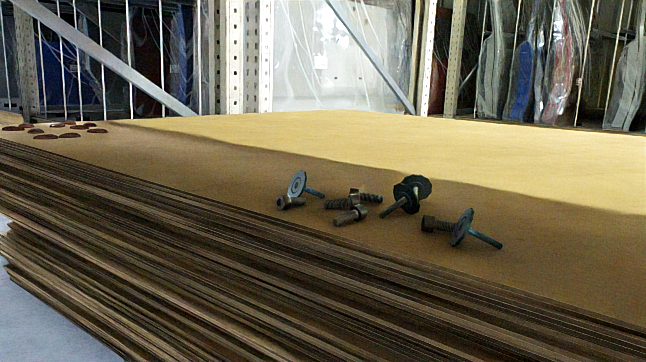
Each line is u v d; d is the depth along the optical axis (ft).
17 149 3.099
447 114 16.050
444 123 5.374
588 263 1.454
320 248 1.638
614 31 17.058
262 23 6.634
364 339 1.727
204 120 4.767
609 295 1.246
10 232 3.885
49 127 3.876
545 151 3.619
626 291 1.275
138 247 2.539
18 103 14.315
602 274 1.378
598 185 2.529
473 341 1.487
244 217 1.857
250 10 6.689
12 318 3.414
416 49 9.857
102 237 2.742
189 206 2.122
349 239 1.576
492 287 1.299
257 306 2.002
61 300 3.425
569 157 3.387
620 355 1.150
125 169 2.475
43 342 3.138
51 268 3.421
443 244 1.558
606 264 1.454
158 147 3.161
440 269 1.387
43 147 2.978
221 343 2.417
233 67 5.802
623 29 13.081
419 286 1.457
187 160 2.770
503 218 1.871
